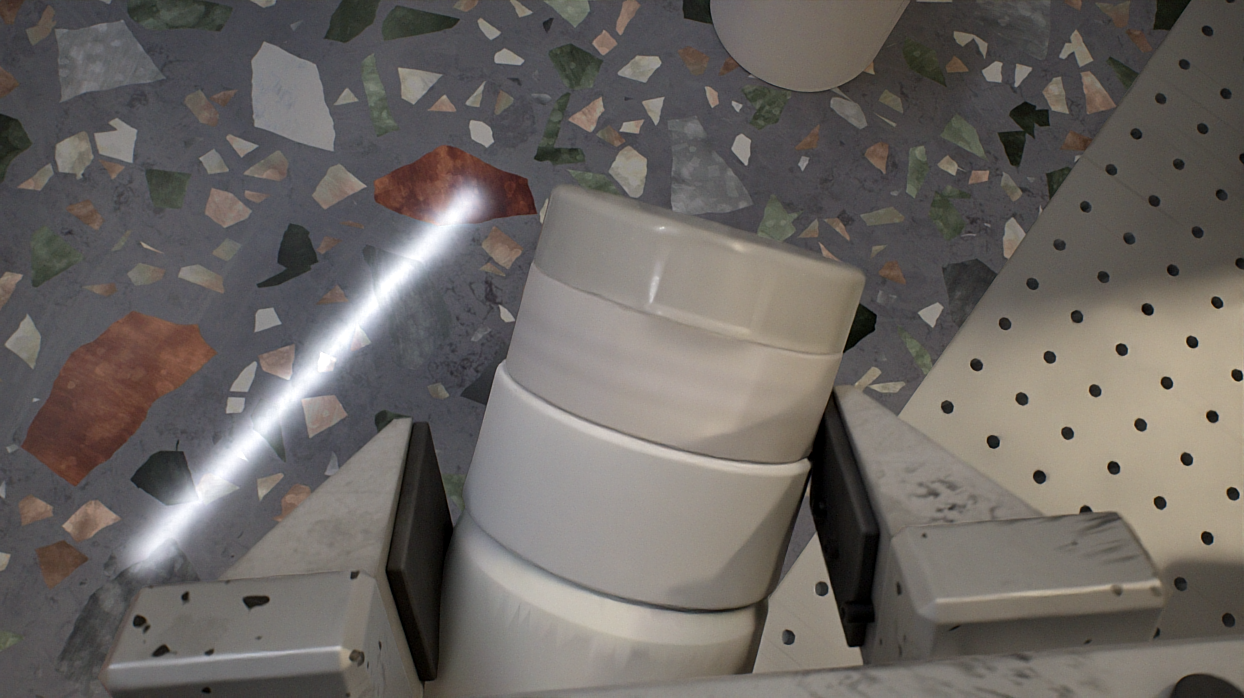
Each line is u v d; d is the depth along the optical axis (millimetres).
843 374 443
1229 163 491
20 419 406
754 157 465
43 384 410
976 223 467
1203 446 453
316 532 107
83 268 423
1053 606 90
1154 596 91
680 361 108
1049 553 94
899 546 97
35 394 409
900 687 81
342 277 433
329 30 461
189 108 445
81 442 406
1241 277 476
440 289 436
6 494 398
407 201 444
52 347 414
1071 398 453
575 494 110
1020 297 463
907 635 95
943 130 478
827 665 414
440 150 451
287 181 441
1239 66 505
